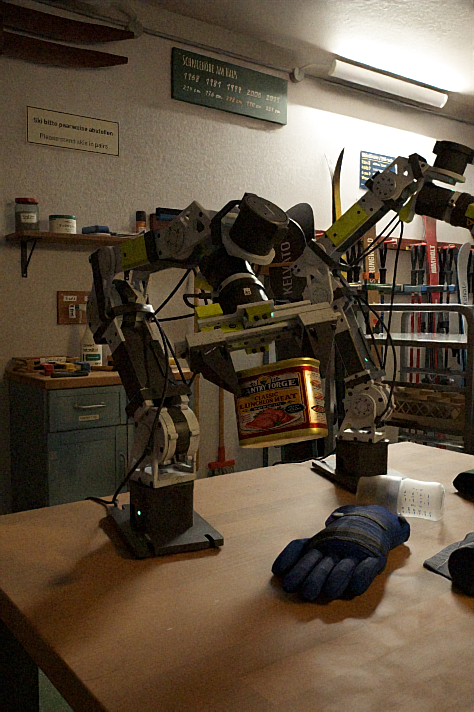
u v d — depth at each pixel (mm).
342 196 3556
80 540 953
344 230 1255
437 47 3157
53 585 799
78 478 2322
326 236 1279
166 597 767
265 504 1129
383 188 1208
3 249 2507
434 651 649
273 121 3220
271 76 3193
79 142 2657
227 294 794
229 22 2888
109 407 2376
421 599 765
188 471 992
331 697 572
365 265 3557
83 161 2674
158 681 596
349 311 1325
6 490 2571
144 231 2655
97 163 2711
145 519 944
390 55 3260
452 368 4238
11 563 867
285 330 771
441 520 1048
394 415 2313
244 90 3103
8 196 2505
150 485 943
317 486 1243
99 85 2695
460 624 705
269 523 1030
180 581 812
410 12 2783
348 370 1269
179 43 2903
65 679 622
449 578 824
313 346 746
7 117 2485
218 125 3052
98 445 2360
